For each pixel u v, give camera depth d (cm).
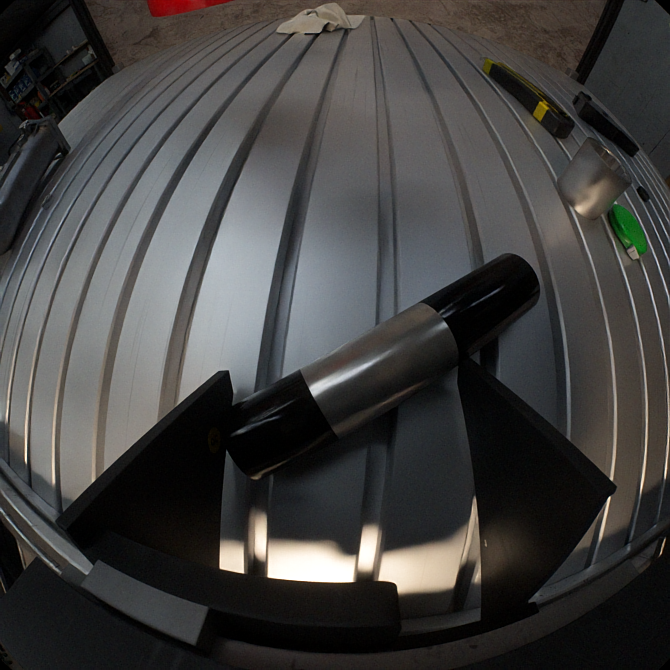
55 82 130.0
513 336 11.1
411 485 9.5
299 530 9.1
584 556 7.3
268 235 12.8
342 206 13.2
